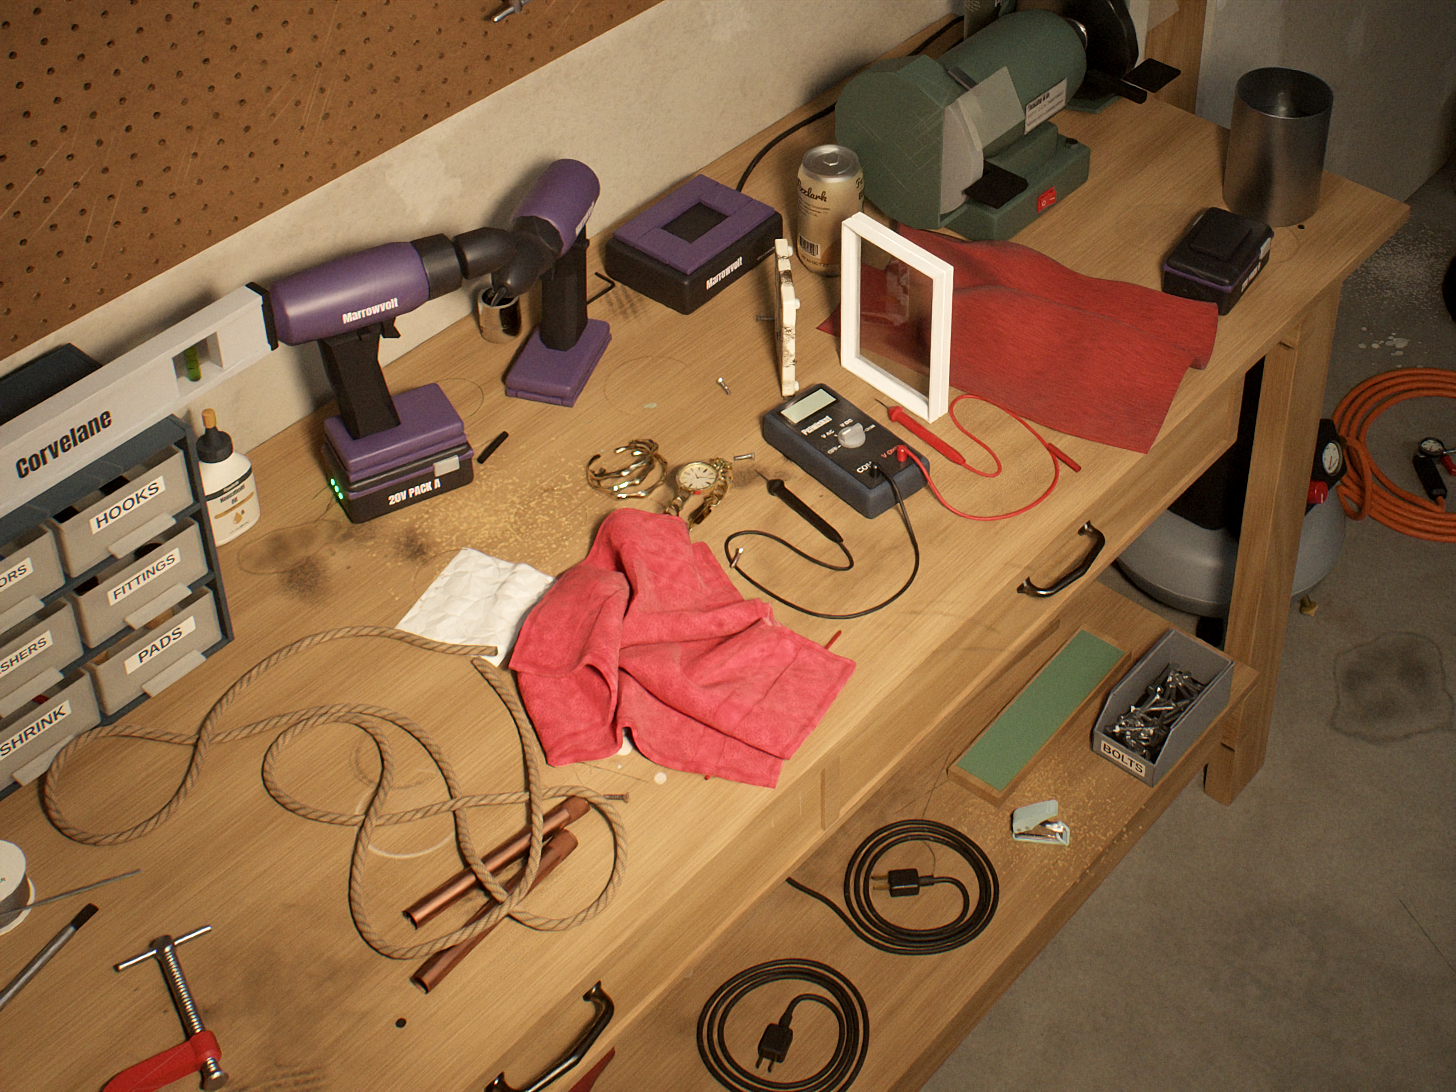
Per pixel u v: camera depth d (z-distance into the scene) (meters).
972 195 2.111
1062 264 2.231
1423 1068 2.494
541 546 1.876
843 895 2.354
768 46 2.378
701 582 1.827
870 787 1.885
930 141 2.116
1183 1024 2.531
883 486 1.906
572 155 2.181
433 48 1.934
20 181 1.638
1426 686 2.970
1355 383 3.495
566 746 1.679
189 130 1.752
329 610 1.807
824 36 2.456
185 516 1.682
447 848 1.615
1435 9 3.673
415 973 1.527
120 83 1.679
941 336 1.975
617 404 2.031
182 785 1.645
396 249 1.809
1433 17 3.680
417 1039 1.485
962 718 2.562
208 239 1.806
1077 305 2.148
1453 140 3.993
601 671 1.709
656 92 2.251
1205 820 2.773
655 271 2.135
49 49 1.616
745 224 2.181
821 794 1.822
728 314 2.147
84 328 1.770
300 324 1.764
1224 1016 2.542
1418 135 3.833
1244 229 2.196
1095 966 2.592
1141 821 2.538
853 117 2.171
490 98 2.055
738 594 1.821
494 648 1.759
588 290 2.171
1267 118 2.226
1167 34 3.062
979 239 2.246
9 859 1.555
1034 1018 2.532
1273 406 2.440
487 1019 1.500
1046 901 2.355
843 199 2.146
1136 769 2.490
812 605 1.828
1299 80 2.304
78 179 1.680
